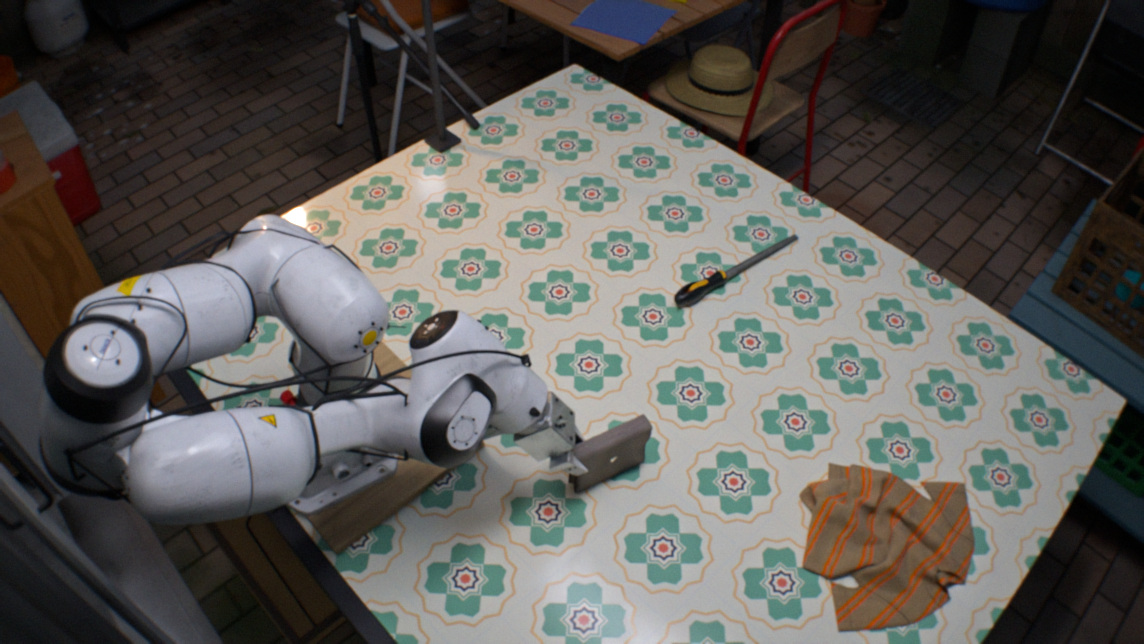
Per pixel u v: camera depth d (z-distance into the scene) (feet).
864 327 4.643
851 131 9.995
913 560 3.597
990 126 10.183
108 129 10.289
